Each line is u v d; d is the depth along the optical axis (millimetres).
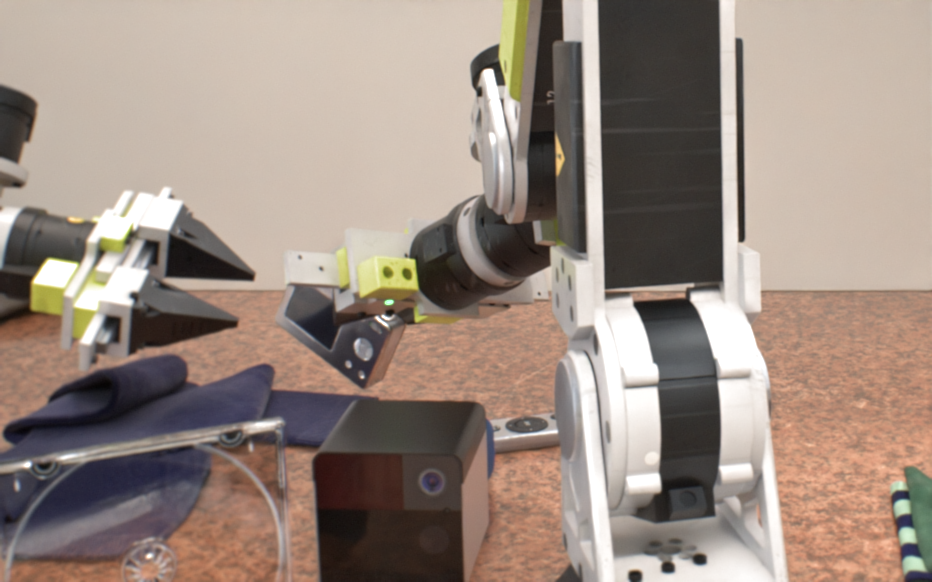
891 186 1353
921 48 1329
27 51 1325
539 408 1042
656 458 536
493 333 1230
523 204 718
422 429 770
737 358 544
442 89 1334
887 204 1356
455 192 1352
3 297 1260
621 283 560
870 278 1369
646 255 561
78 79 1330
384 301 856
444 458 736
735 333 555
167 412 975
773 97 1337
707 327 555
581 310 547
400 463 738
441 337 1218
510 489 894
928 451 958
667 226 563
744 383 545
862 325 1256
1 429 991
